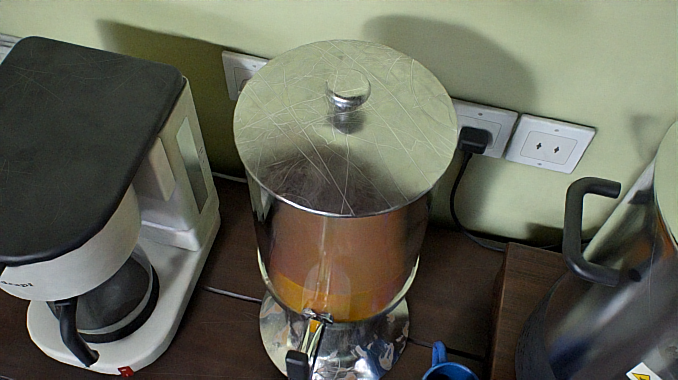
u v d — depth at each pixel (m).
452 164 0.849
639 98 0.674
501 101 0.729
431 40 0.680
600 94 0.683
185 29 0.763
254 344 0.843
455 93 0.737
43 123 0.623
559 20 0.619
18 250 0.548
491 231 0.960
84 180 0.589
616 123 0.712
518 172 0.828
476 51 0.677
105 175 0.593
